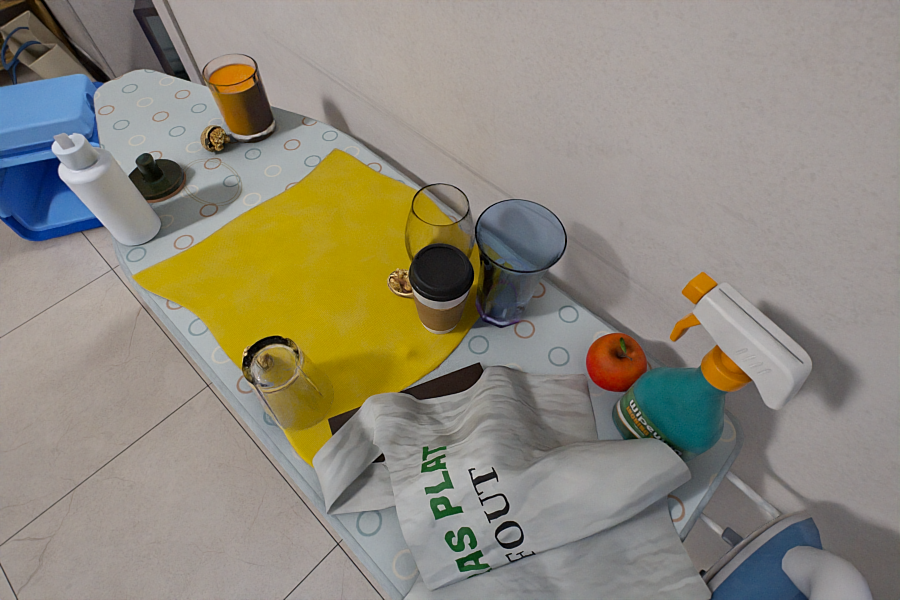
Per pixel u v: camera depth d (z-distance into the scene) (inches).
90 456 52.09
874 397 16.90
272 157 28.20
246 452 52.43
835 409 18.40
